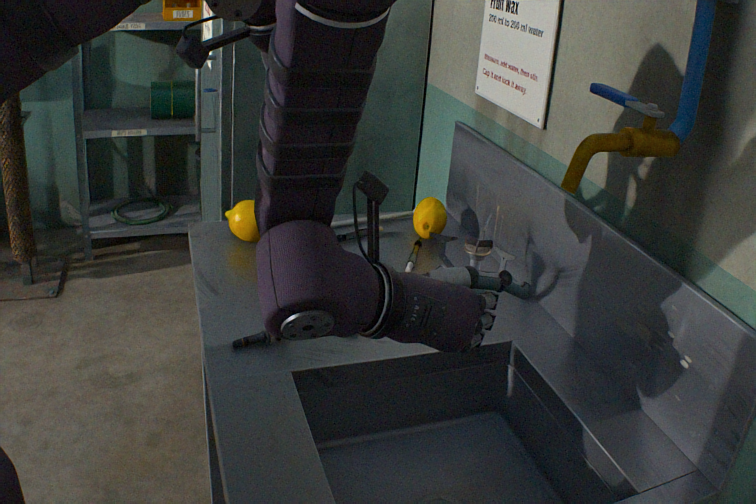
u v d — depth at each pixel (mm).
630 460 625
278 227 518
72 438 1758
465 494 724
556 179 887
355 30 381
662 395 670
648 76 690
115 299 2481
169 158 3093
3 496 352
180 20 2530
